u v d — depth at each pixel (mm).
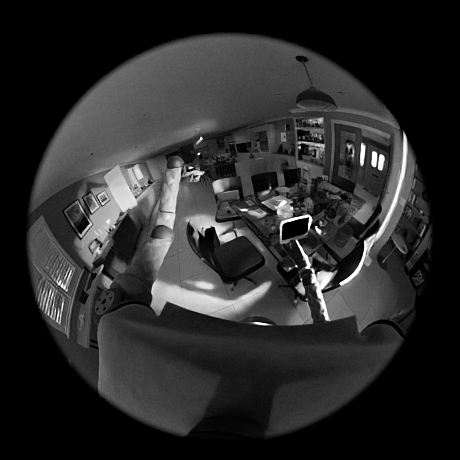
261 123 3667
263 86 700
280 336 90
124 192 2332
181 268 1722
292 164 3252
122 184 2172
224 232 2125
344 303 776
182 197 4172
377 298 511
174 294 1406
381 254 830
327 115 973
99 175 1504
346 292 850
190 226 919
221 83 621
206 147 6234
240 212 1600
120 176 2012
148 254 263
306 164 2270
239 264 1013
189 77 363
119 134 848
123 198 2409
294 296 1088
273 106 1586
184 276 1603
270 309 1064
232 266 1013
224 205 1640
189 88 596
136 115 674
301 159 2370
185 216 2927
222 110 1794
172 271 1709
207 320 124
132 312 106
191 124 2376
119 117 455
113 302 110
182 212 3156
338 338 59
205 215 2716
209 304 1245
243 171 3360
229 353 50
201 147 6646
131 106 415
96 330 555
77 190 799
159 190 5367
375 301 510
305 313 909
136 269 210
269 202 1157
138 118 785
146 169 4530
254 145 4676
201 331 108
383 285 538
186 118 1751
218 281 1454
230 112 2038
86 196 1097
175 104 918
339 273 555
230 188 1745
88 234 1155
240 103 1454
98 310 84
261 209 1082
